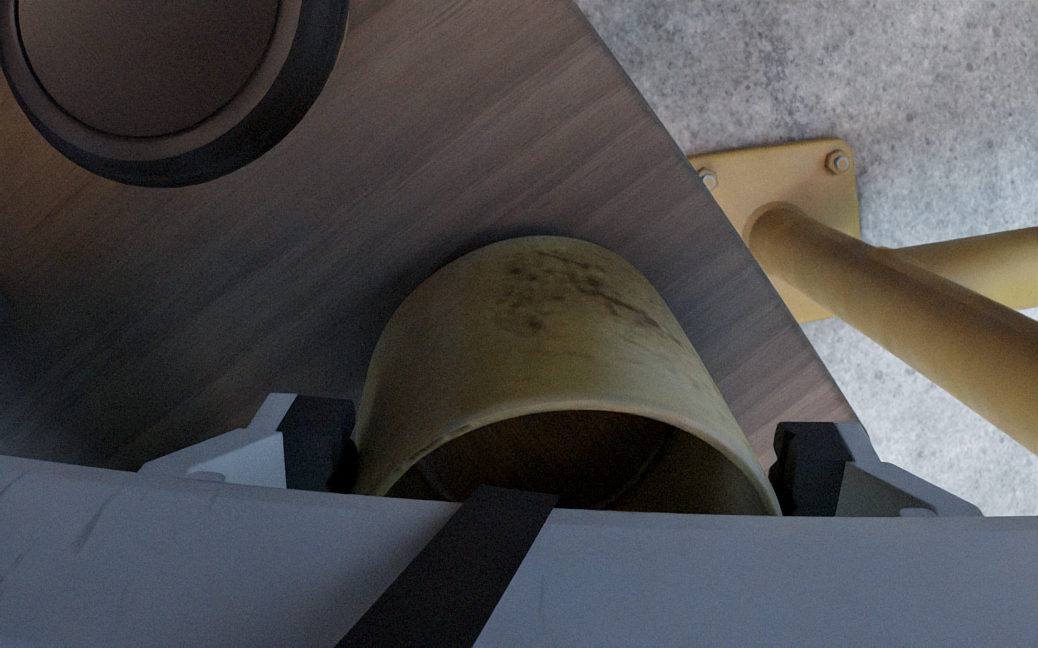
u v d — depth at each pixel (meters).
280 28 0.150
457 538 0.105
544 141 0.265
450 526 0.108
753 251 1.201
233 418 0.275
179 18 0.151
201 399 0.273
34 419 0.271
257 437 0.152
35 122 0.153
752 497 0.166
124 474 0.122
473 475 0.263
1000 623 0.097
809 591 0.104
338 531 0.113
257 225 0.264
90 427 0.273
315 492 0.122
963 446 1.342
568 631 0.098
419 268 0.270
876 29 1.204
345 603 0.100
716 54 1.199
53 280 0.263
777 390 0.285
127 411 0.272
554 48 0.259
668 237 0.273
